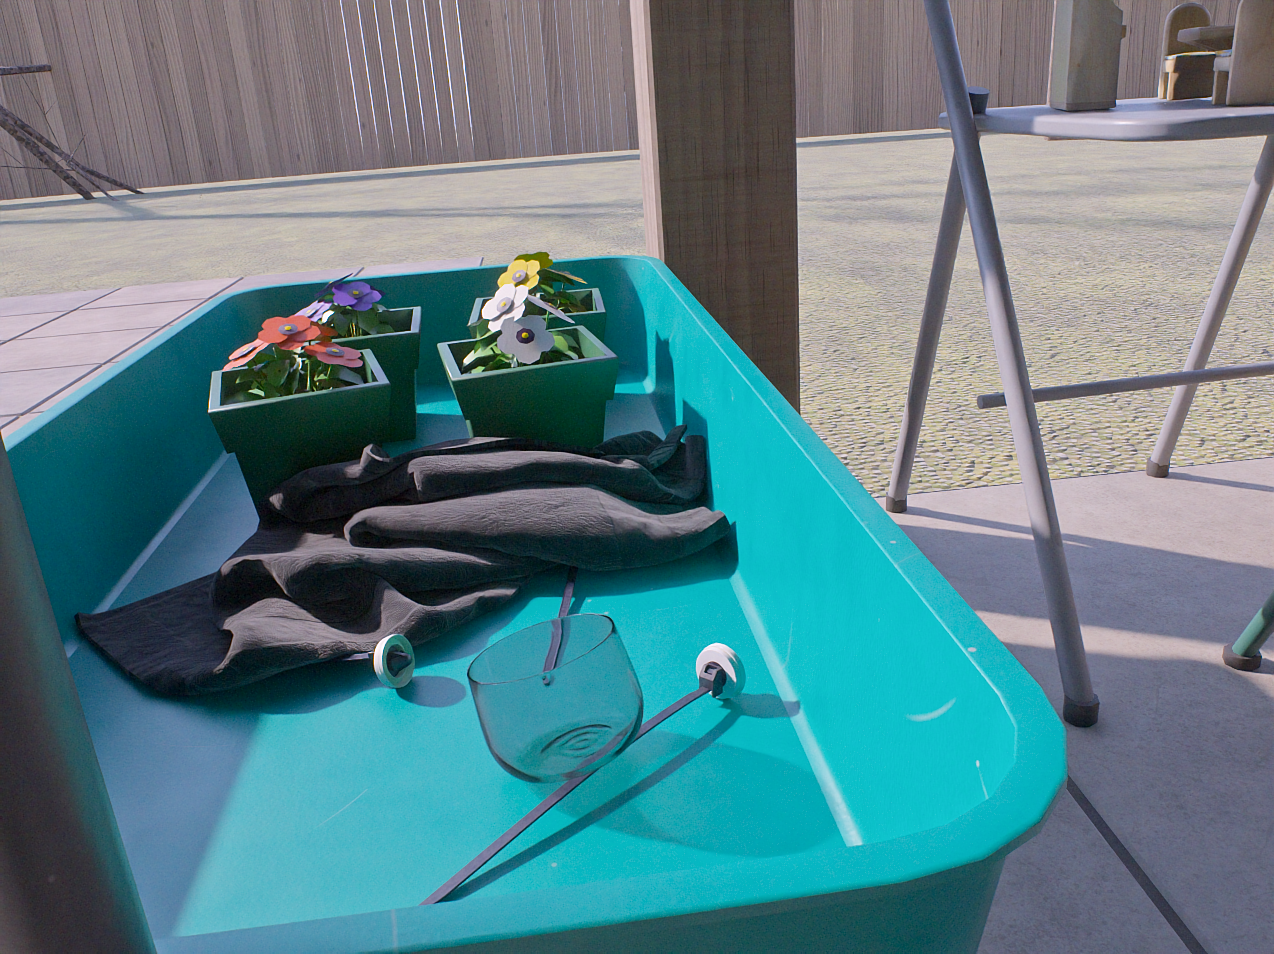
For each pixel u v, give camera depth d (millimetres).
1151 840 686
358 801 399
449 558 550
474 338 809
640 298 974
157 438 704
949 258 1023
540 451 633
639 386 933
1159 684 857
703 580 559
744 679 441
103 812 156
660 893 201
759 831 369
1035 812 216
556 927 195
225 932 198
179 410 753
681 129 964
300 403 631
